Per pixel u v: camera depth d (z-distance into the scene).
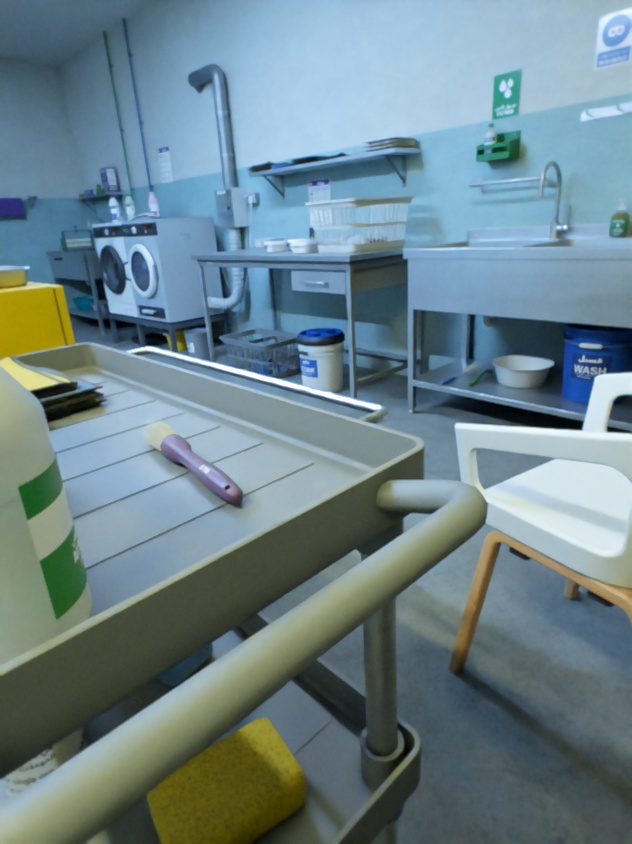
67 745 0.540
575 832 0.974
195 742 0.189
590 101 2.491
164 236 4.373
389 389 3.487
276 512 0.435
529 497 1.162
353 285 2.941
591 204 2.609
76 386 0.711
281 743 0.562
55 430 0.652
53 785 0.166
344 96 3.465
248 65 4.004
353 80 3.382
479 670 1.324
